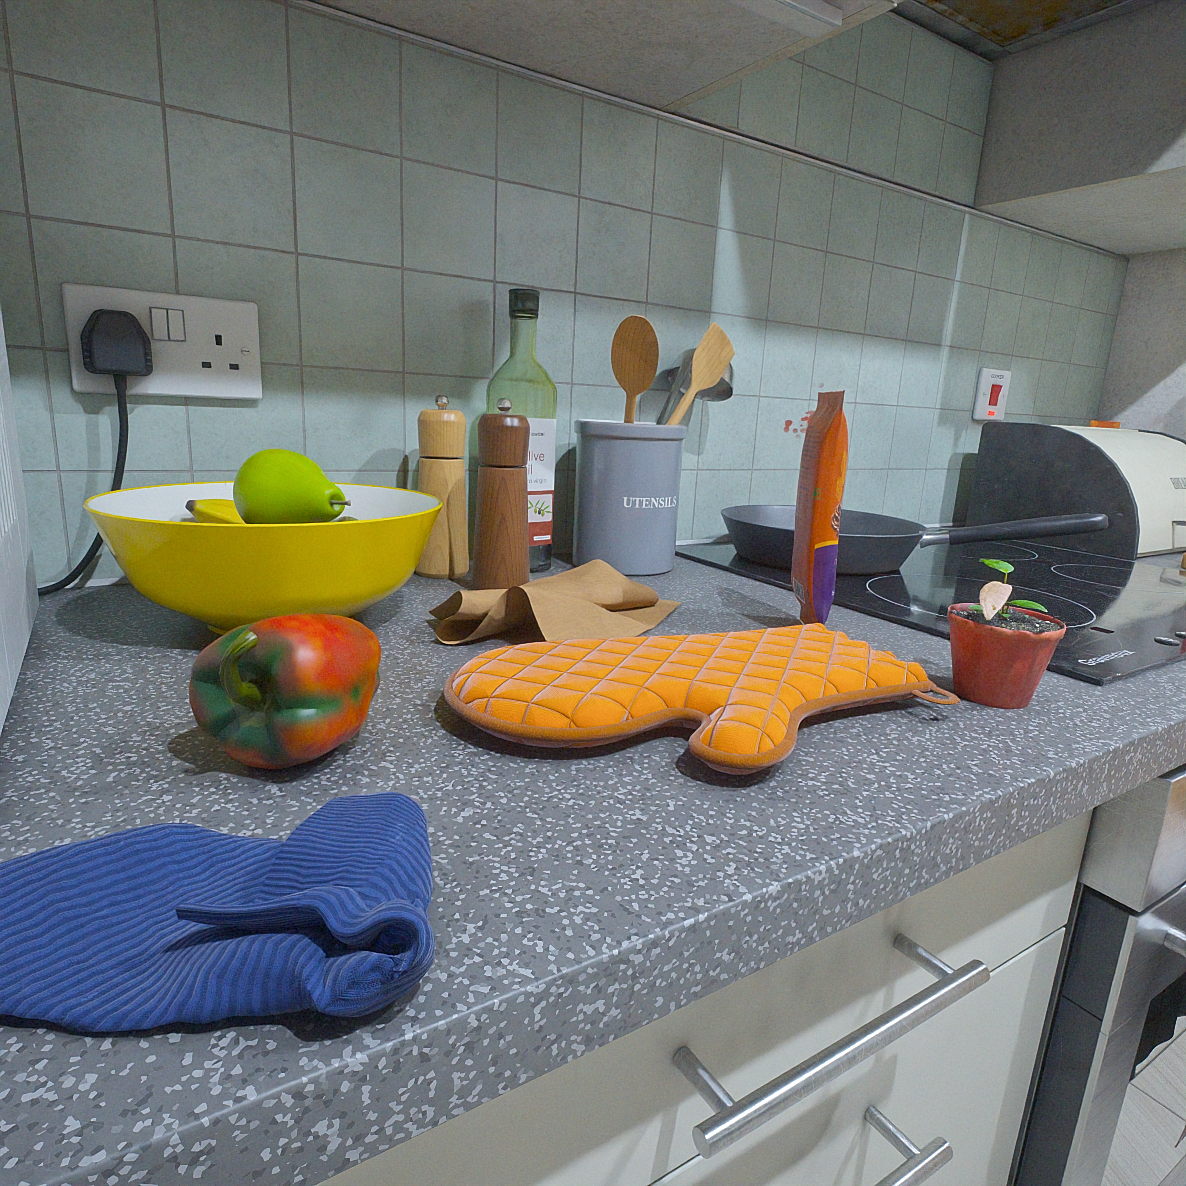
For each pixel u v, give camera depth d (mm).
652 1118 349
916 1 989
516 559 696
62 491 642
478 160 763
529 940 256
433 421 724
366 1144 216
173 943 238
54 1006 212
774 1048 390
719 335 843
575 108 805
